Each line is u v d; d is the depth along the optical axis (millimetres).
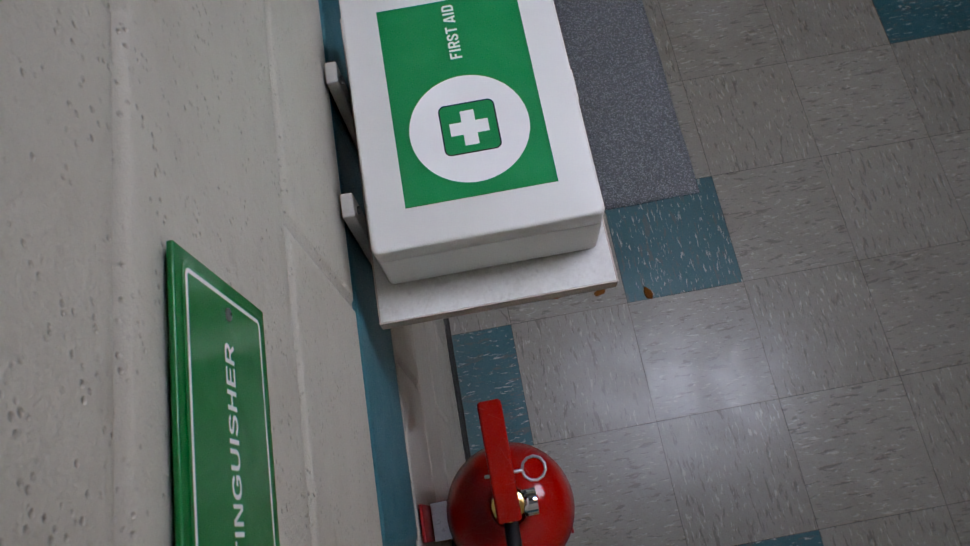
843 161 2021
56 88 226
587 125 2083
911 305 1882
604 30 2184
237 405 313
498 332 1905
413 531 761
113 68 276
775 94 2097
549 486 817
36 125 212
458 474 857
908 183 1992
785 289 1910
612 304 1916
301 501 397
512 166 632
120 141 268
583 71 2141
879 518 1721
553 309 1919
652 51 2154
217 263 336
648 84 2118
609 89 2118
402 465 767
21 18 214
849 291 1901
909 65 2110
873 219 1962
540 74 661
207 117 359
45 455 189
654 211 1996
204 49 372
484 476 745
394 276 669
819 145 2039
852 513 1727
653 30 2184
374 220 621
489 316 1920
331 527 449
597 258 692
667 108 2090
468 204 622
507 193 624
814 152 2033
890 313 1878
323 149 647
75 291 216
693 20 2189
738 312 1895
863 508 1730
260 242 408
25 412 184
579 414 1828
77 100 237
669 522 1738
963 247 1927
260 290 392
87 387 213
